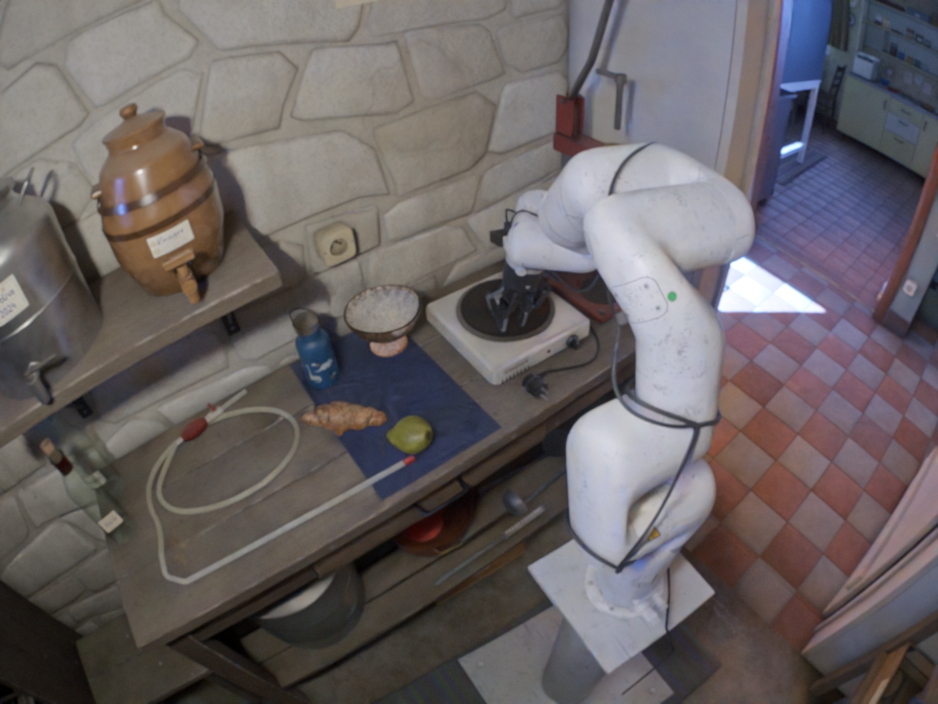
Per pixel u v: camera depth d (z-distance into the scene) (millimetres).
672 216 425
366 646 1486
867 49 3928
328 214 1006
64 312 556
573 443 495
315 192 948
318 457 958
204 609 738
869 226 3209
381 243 1130
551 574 791
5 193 441
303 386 1083
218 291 679
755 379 2185
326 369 1042
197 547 820
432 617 1556
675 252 434
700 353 429
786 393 2116
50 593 983
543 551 1704
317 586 1060
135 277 640
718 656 1380
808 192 3540
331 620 1161
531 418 1006
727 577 1571
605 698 1319
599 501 479
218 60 682
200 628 806
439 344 1155
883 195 3651
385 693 1376
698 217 429
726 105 856
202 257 669
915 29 3224
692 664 1370
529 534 1488
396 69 887
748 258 2847
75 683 907
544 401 1031
